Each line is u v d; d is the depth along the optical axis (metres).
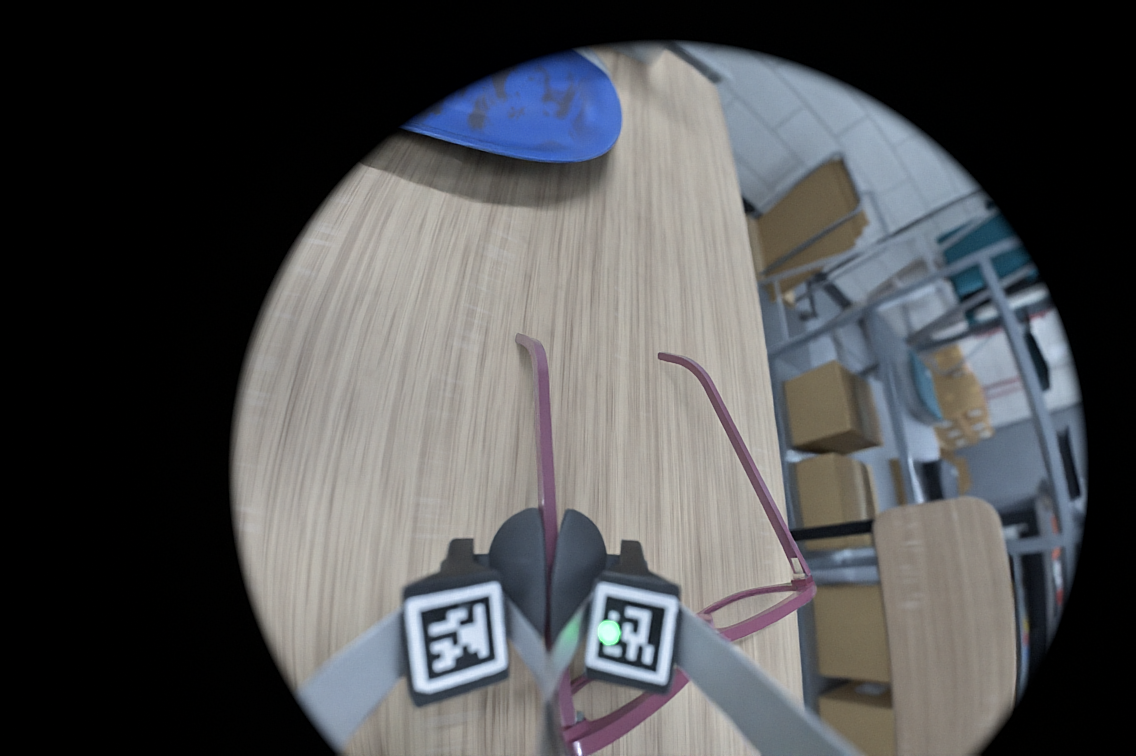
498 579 0.076
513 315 0.149
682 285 0.230
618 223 0.204
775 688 0.051
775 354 1.584
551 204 0.175
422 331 0.124
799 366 2.036
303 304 0.099
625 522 0.162
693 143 0.294
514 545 0.093
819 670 1.303
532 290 0.158
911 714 0.408
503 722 0.113
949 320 1.460
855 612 1.243
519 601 0.089
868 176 1.792
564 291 0.169
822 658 1.303
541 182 0.174
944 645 0.400
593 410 0.164
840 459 1.410
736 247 0.291
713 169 0.305
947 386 3.045
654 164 0.245
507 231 0.155
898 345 1.409
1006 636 0.355
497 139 0.148
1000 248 0.937
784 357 1.941
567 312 0.167
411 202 0.129
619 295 0.191
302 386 0.097
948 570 0.412
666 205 0.241
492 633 0.073
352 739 0.084
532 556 0.091
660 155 0.254
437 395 0.123
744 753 0.175
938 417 1.323
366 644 0.052
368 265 0.115
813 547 1.399
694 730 0.160
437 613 0.066
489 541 0.124
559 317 0.164
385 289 0.118
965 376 2.928
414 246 0.127
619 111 0.201
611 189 0.208
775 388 1.565
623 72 0.257
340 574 0.095
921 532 0.439
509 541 0.095
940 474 1.157
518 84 0.171
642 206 0.223
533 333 0.153
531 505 0.137
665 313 0.212
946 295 1.339
